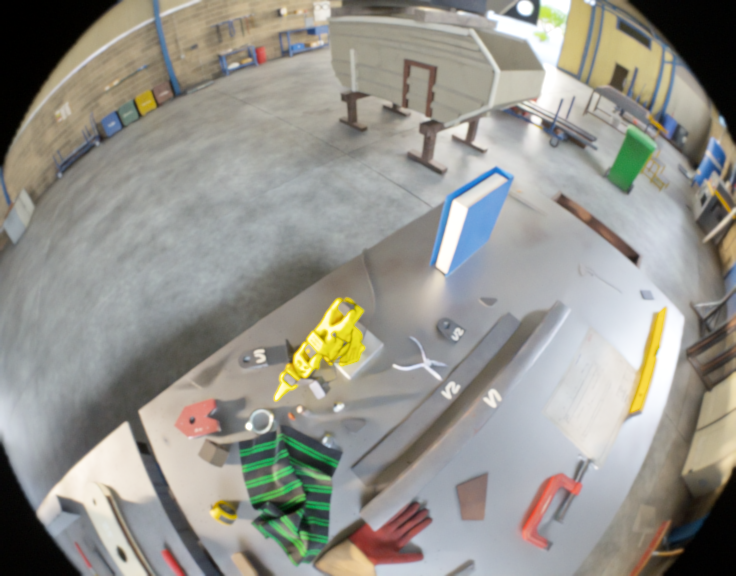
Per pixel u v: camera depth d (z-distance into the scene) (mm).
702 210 2538
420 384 787
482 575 500
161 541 509
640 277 996
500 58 2177
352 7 2041
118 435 667
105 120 4273
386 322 894
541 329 806
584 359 807
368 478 647
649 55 3792
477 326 882
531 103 3468
